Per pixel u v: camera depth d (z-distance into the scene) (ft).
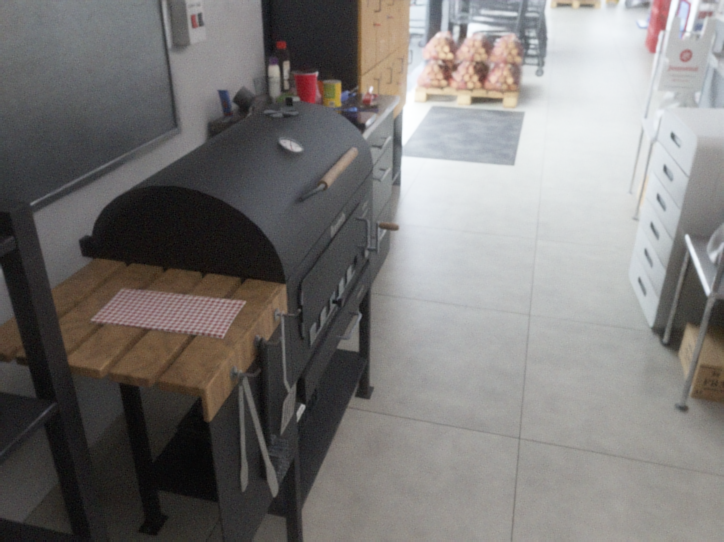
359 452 7.523
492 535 6.526
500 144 17.818
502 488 7.061
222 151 5.482
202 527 6.601
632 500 6.934
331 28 10.191
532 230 12.929
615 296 10.670
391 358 9.135
